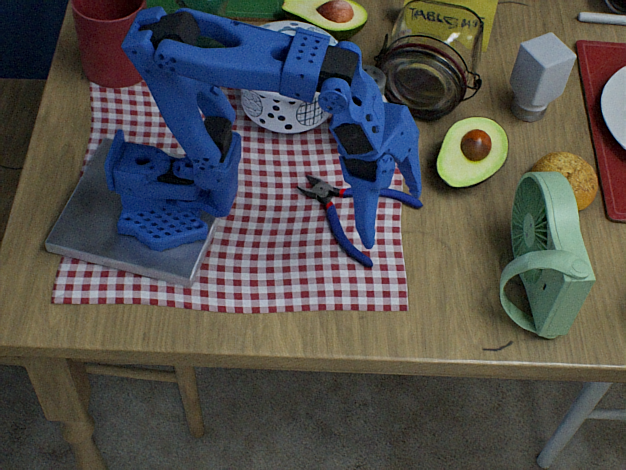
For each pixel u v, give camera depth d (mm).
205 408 1642
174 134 797
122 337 862
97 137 1012
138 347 857
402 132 787
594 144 1046
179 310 884
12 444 1579
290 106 977
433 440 1631
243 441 1608
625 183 1010
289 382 1683
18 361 1468
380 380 1697
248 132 1031
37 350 858
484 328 892
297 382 1684
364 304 900
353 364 873
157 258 900
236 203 968
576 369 875
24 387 1646
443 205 984
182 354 861
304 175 997
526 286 909
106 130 1019
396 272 925
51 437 1591
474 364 871
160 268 893
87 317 873
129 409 1632
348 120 741
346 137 755
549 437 1648
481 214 979
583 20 1178
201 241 916
